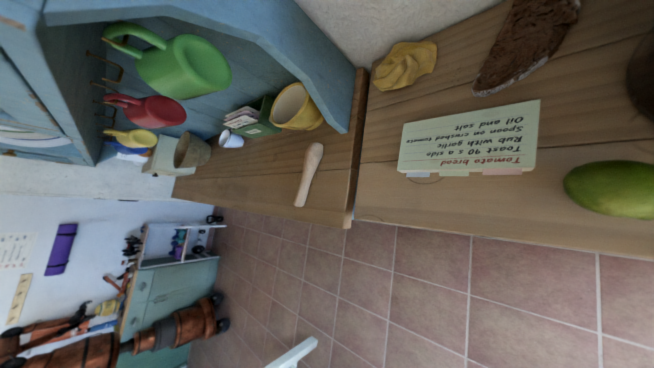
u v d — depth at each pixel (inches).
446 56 12.15
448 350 35.74
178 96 11.29
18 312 66.29
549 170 8.43
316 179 17.65
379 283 46.07
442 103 11.80
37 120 12.59
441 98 11.89
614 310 25.59
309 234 63.74
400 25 12.95
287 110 19.41
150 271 79.82
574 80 8.44
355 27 13.36
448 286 37.45
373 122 14.78
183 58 8.81
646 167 5.85
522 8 9.66
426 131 11.18
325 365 51.28
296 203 17.38
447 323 36.52
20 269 66.71
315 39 12.94
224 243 102.06
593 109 7.95
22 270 67.00
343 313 50.67
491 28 10.84
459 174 10.13
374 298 46.18
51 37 6.24
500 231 9.08
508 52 9.71
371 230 49.85
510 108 8.93
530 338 29.73
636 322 24.46
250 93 21.67
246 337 75.32
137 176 48.35
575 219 7.73
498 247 33.90
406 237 44.04
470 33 11.50
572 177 6.98
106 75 20.38
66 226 70.86
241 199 26.30
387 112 14.15
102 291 81.02
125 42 8.55
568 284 28.36
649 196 5.62
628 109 7.39
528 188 8.74
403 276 42.95
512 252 32.68
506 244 33.32
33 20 5.05
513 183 9.09
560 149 8.33
